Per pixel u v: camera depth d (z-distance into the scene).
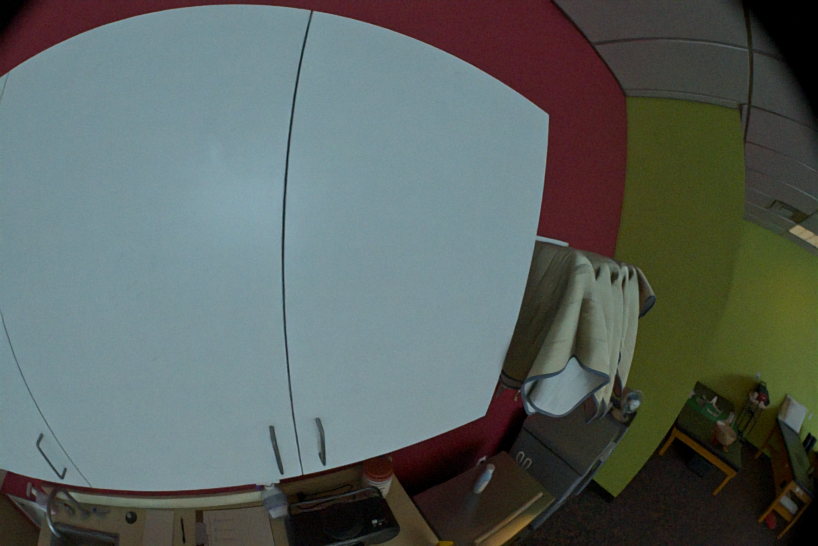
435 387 0.531
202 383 0.315
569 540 1.223
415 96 0.301
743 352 1.526
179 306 0.271
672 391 1.133
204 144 0.221
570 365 0.559
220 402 0.337
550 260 0.552
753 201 0.852
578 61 0.785
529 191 0.459
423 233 0.388
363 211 0.337
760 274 1.190
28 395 0.152
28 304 0.142
